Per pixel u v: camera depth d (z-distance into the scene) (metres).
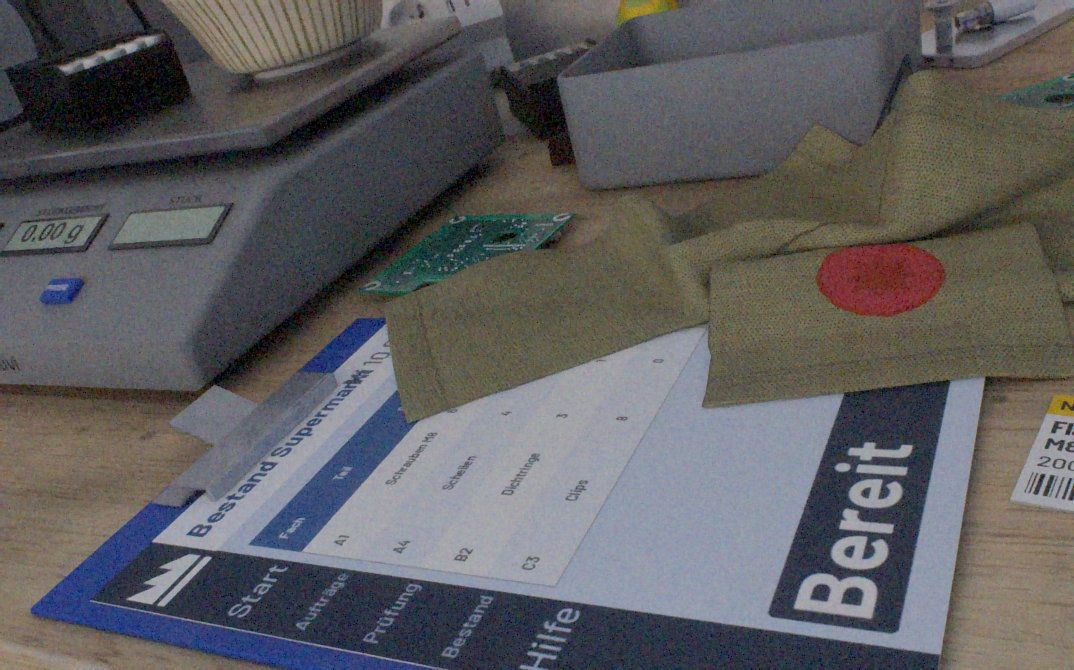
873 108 0.551
